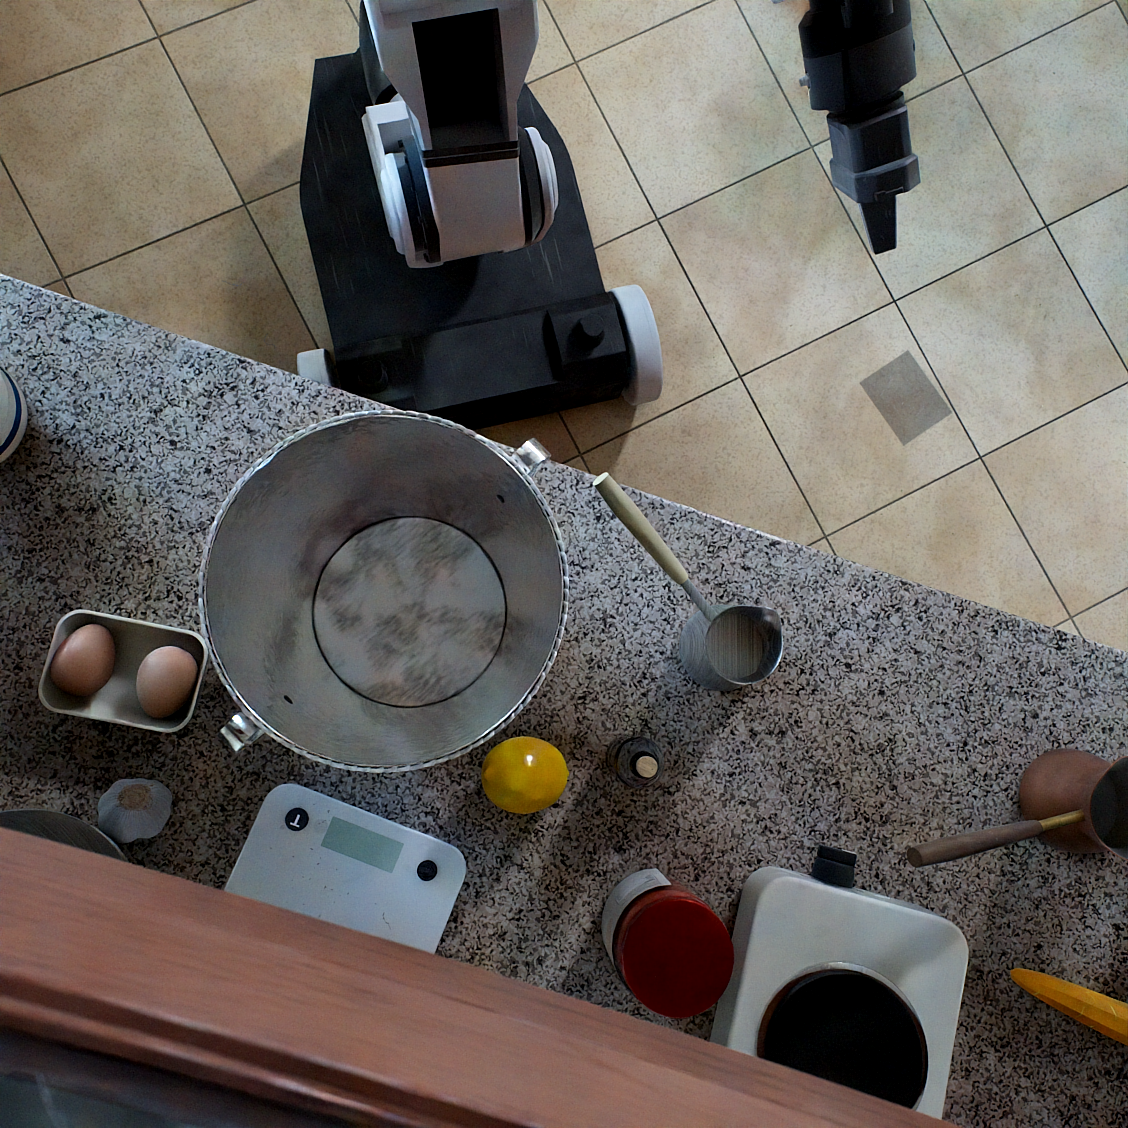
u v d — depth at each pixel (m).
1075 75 1.949
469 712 0.720
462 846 0.807
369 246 1.614
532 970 0.801
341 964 0.261
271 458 0.625
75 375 0.825
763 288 1.845
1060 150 1.929
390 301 1.606
